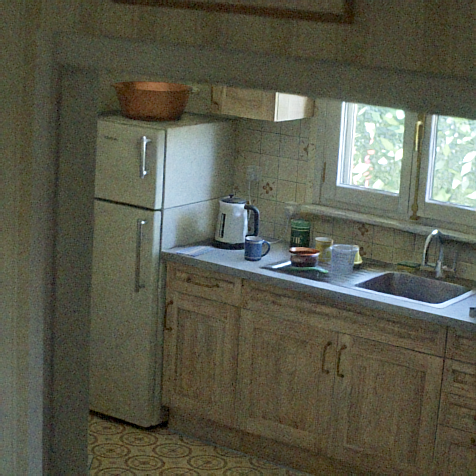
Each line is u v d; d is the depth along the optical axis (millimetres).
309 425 5503
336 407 5402
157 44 2081
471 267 5571
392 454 5279
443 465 5134
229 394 5729
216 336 5724
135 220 5811
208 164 6007
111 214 5891
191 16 2046
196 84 6308
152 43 2087
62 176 2277
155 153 5685
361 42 1872
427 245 5402
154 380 5976
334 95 1903
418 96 1818
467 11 1764
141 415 5972
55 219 2290
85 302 2391
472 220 5523
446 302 5176
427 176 5623
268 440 5722
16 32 2280
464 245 5575
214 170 6055
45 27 2236
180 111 5972
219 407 5777
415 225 5672
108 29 2152
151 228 5763
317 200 5989
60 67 2229
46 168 2267
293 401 5530
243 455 5817
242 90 5749
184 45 2053
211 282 5697
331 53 1905
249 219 6234
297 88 1938
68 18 2201
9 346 2412
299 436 5538
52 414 2372
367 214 5851
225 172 6132
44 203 2283
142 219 5786
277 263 5662
